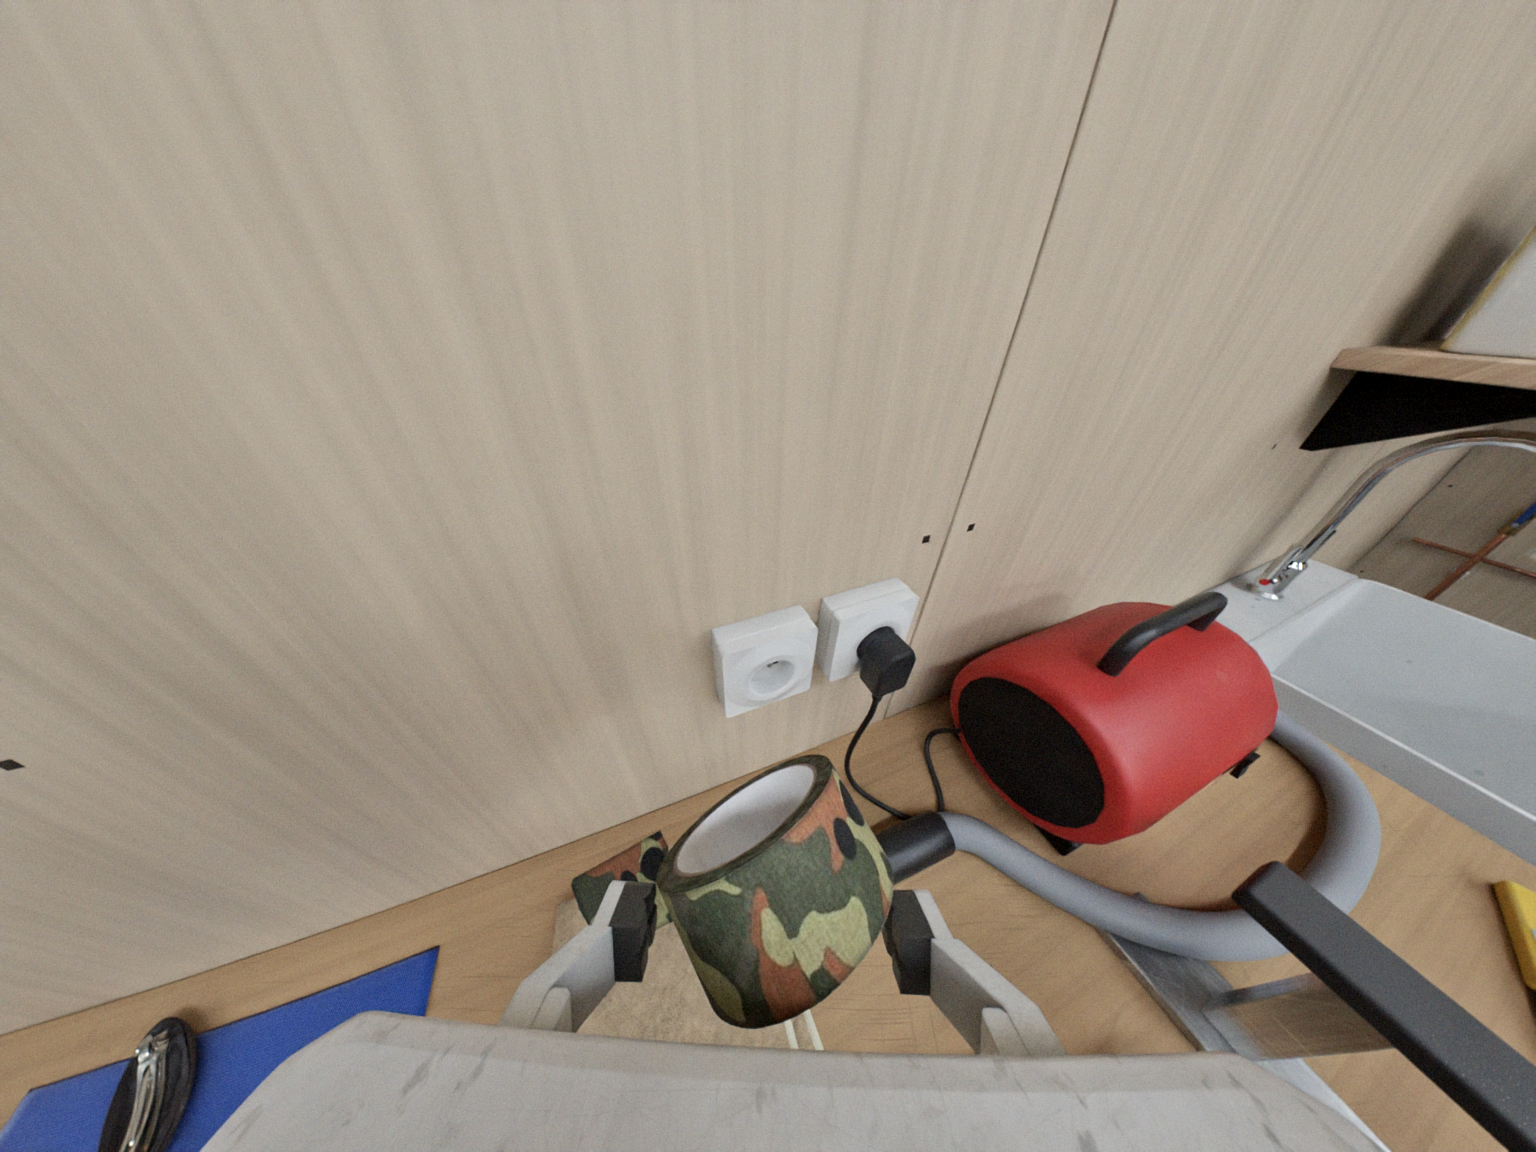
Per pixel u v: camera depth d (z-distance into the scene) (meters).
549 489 0.195
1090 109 0.187
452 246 0.137
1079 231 0.222
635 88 0.132
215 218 0.114
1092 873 0.345
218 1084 0.249
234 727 0.202
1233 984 0.277
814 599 0.315
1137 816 0.274
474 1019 0.283
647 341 0.175
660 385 0.187
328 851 0.277
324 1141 0.057
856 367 0.219
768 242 0.171
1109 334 0.275
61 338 0.114
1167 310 0.283
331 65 0.107
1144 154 0.210
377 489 0.168
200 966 0.298
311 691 0.207
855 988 0.292
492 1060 0.068
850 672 0.341
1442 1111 0.214
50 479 0.129
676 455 0.209
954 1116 0.059
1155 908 0.292
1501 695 0.609
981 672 0.377
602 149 0.137
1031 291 0.232
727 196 0.157
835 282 0.190
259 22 0.099
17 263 0.104
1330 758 0.389
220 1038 0.269
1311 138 0.245
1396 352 0.390
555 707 0.278
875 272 0.194
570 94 0.127
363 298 0.136
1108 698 0.297
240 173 0.111
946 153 0.176
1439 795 0.432
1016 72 0.168
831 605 0.307
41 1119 0.228
